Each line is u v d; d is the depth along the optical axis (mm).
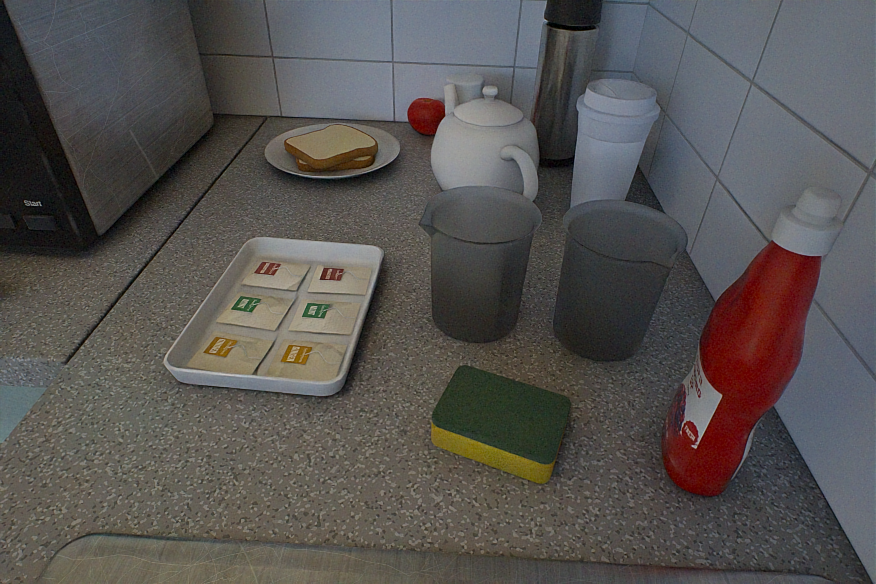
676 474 400
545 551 366
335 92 947
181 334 488
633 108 615
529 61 901
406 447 428
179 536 367
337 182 782
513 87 927
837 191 405
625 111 617
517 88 928
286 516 380
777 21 493
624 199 706
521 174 670
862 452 368
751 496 402
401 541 368
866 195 376
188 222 685
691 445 379
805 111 447
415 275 609
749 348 322
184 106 803
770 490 407
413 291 586
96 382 473
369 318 549
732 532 380
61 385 469
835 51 415
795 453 433
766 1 513
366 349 514
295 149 791
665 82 757
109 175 638
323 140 818
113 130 641
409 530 375
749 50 539
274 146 834
